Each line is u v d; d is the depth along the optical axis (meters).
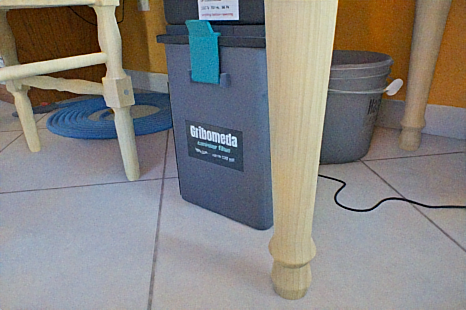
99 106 1.332
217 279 0.491
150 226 0.616
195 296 0.464
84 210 0.674
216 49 0.500
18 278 0.508
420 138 0.865
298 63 0.325
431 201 0.655
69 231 0.612
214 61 0.509
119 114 0.719
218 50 0.511
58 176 0.818
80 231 0.611
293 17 0.309
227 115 0.543
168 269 0.514
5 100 1.527
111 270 0.517
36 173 0.838
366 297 0.451
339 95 0.739
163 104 1.334
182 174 0.661
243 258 0.529
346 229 0.586
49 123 1.159
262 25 0.467
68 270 0.520
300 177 0.378
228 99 0.531
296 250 0.419
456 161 0.808
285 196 0.392
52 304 0.461
